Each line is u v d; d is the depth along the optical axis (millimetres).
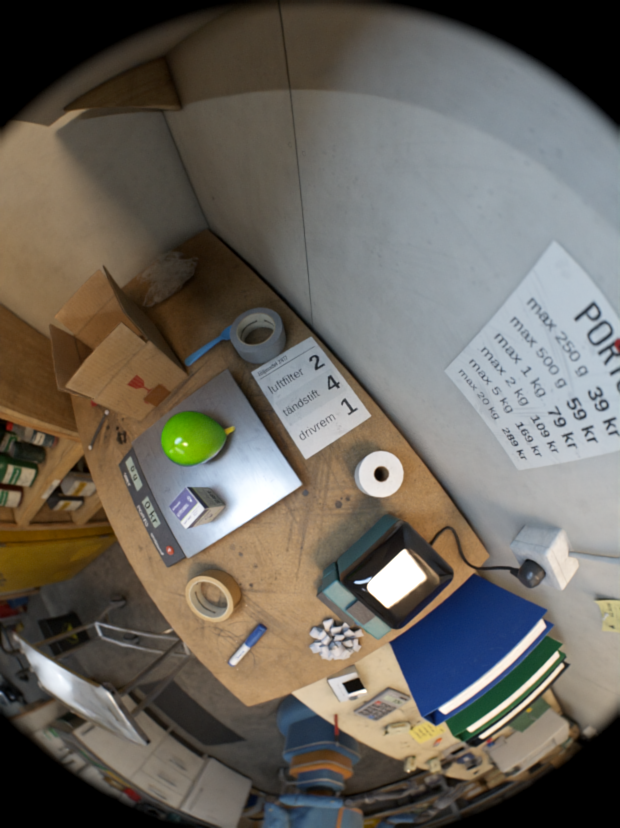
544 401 163
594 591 148
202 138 275
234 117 183
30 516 553
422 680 285
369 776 622
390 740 367
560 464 175
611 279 60
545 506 219
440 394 315
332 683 438
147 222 539
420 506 444
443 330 237
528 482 234
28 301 405
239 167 293
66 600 1151
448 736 335
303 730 710
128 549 444
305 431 489
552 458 180
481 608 366
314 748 548
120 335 320
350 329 422
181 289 605
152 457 447
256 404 509
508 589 427
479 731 156
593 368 103
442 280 193
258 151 229
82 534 919
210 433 384
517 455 230
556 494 194
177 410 467
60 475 586
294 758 507
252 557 437
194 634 394
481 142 68
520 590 369
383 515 445
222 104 164
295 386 513
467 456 338
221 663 374
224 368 533
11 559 477
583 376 114
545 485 207
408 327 286
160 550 421
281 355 532
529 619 243
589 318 89
